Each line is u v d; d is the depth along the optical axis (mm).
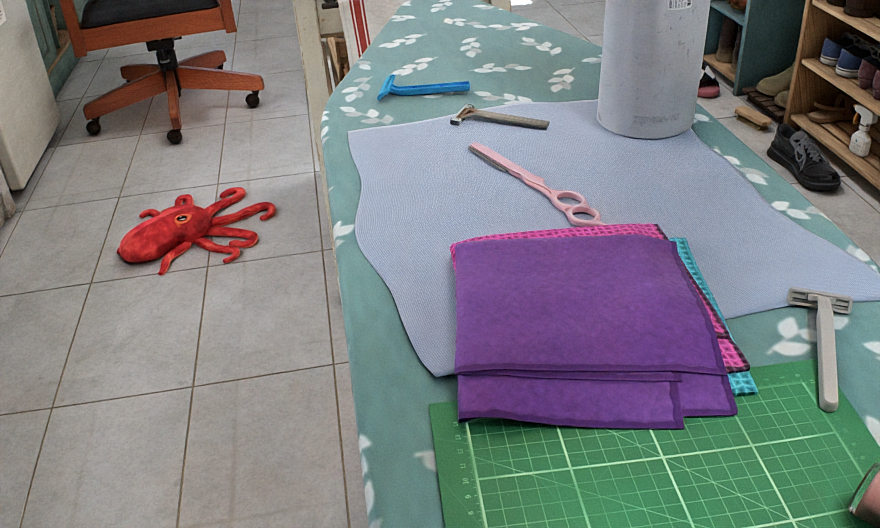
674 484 386
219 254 2221
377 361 478
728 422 417
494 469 400
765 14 2733
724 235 569
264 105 3111
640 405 423
